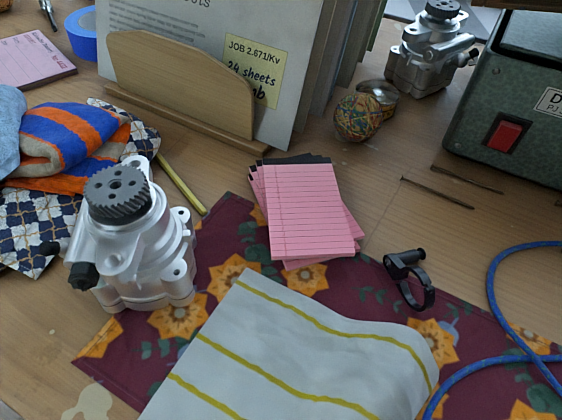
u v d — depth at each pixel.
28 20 0.659
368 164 0.459
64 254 0.292
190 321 0.322
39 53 0.573
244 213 0.401
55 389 0.285
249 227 0.389
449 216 0.411
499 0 0.356
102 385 0.287
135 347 0.306
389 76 0.571
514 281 0.362
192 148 0.464
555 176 0.418
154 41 0.430
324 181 0.402
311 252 0.343
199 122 0.478
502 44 0.371
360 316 0.332
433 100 0.552
